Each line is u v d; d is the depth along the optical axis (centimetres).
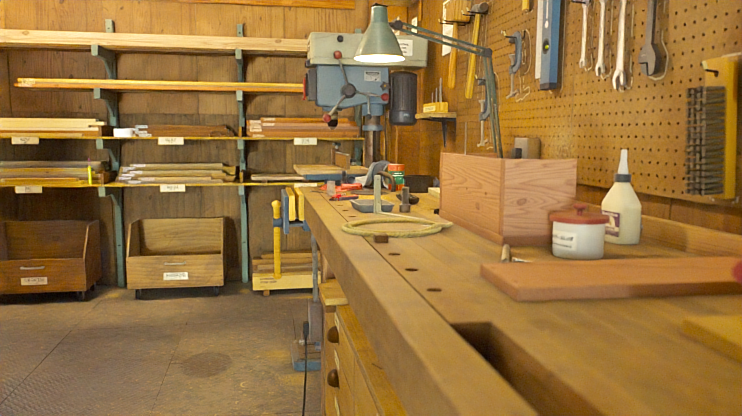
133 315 361.5
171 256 391.2
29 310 370.5
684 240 106.1
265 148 440.9
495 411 44.1
